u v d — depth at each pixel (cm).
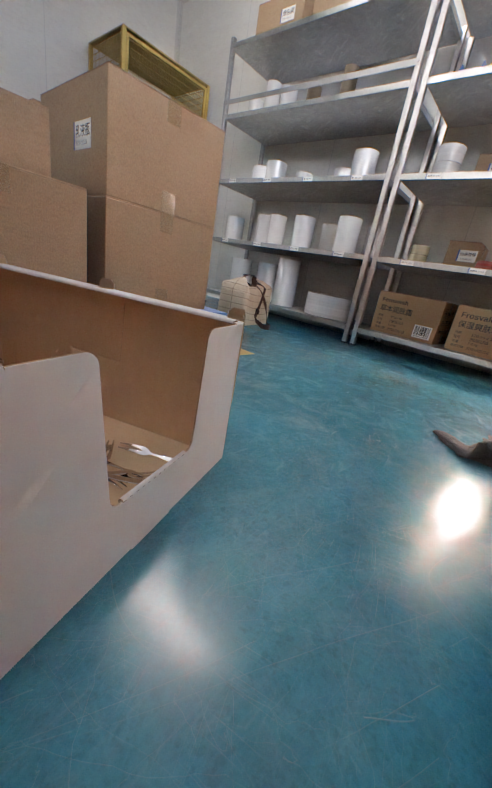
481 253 191.6
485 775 25.1
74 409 24.5
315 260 284.1
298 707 27.0
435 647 33.9
